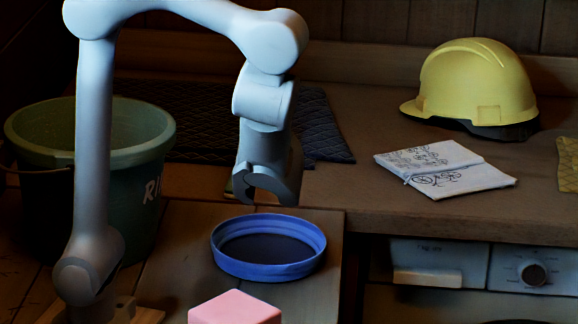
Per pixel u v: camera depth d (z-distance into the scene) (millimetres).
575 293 2181
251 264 1805
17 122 1846
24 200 1833
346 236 2134
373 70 2653
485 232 2068
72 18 1454
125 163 1743
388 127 2437
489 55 2373
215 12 1438
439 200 2125
